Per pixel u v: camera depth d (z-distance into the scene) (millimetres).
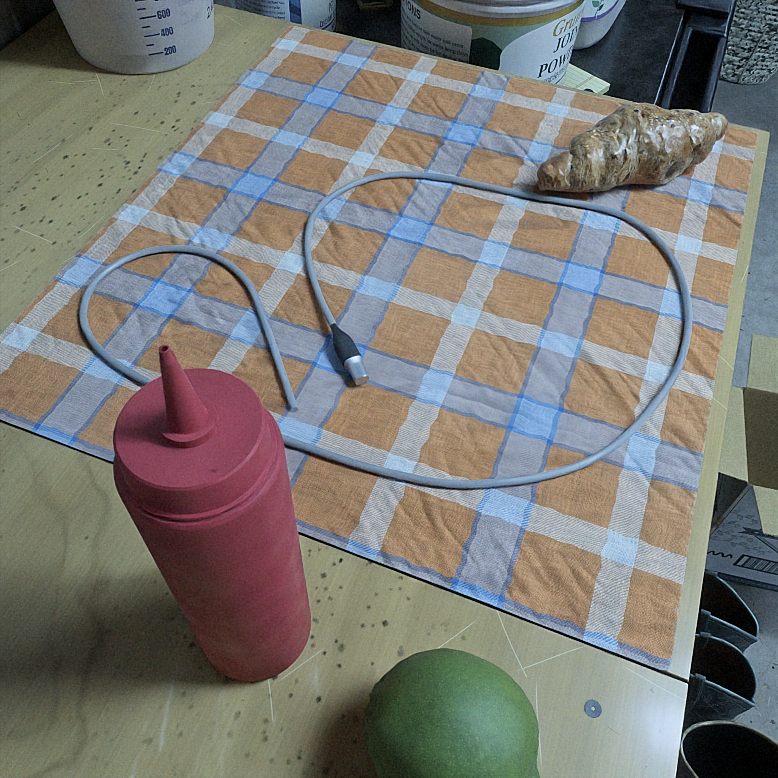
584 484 414
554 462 422
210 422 223
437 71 656
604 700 347
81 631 360
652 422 439
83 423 429
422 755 280
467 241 528
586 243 529
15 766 326
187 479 215
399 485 409
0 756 328
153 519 224
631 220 539
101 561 381
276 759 329
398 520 397
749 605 1301
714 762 1024
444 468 417
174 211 538
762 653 1252
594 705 346
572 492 410
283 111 613
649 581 381
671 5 915
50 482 407
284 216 539
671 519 403
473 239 529
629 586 379
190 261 508
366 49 674
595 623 368
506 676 308
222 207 542
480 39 668
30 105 611
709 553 1266
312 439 425
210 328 474
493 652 359
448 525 396
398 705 293
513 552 388
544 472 412
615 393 451
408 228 534
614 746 336
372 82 643
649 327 483
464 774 277
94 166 568
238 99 621
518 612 370
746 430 1280
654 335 479
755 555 1236
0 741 331
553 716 343
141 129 597
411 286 500
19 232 523
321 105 620
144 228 527
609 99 638
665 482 416
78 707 340
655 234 529
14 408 434
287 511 259
